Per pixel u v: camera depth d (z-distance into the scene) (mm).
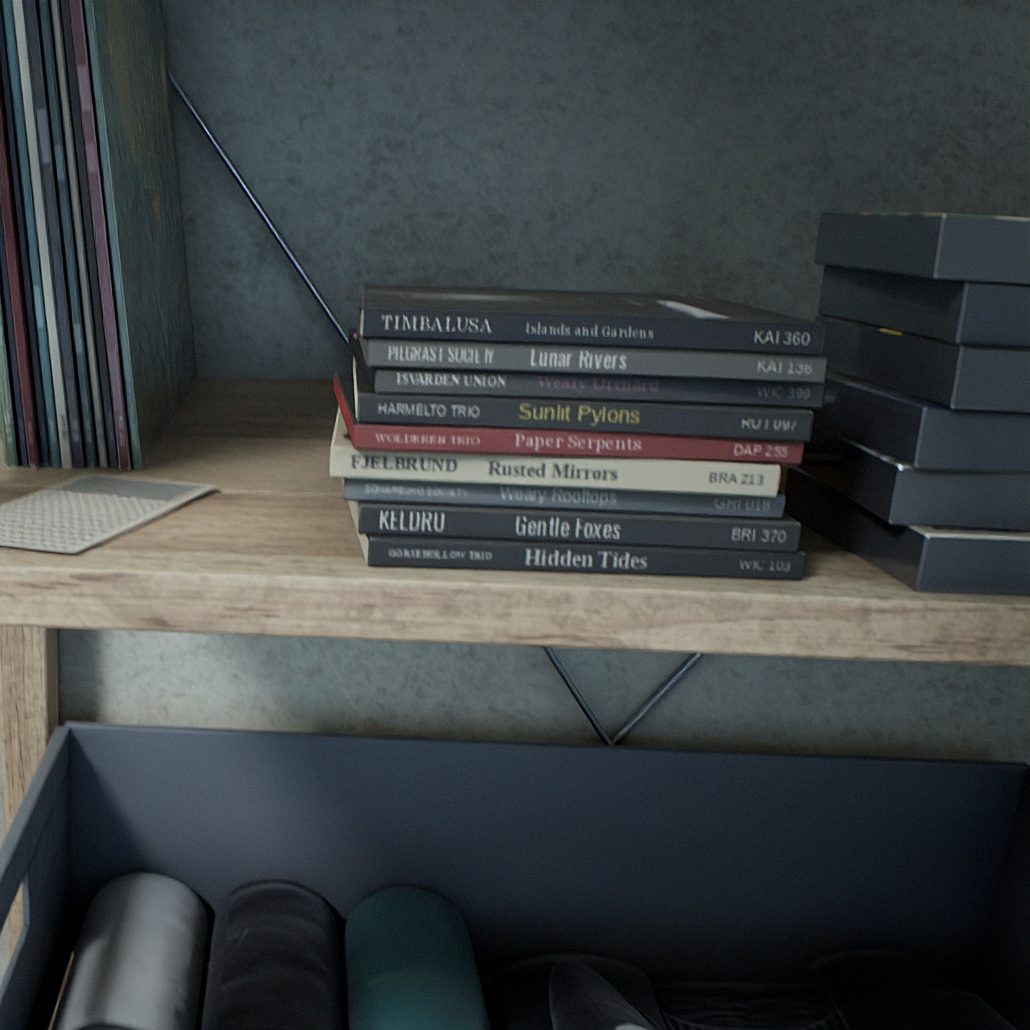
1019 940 799
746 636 372
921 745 881
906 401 373
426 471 387
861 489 399
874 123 759
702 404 372
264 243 823
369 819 863
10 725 887
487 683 900
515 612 378
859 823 827
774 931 858
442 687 905
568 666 890
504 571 389
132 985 747
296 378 848
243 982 756
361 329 376
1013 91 743
